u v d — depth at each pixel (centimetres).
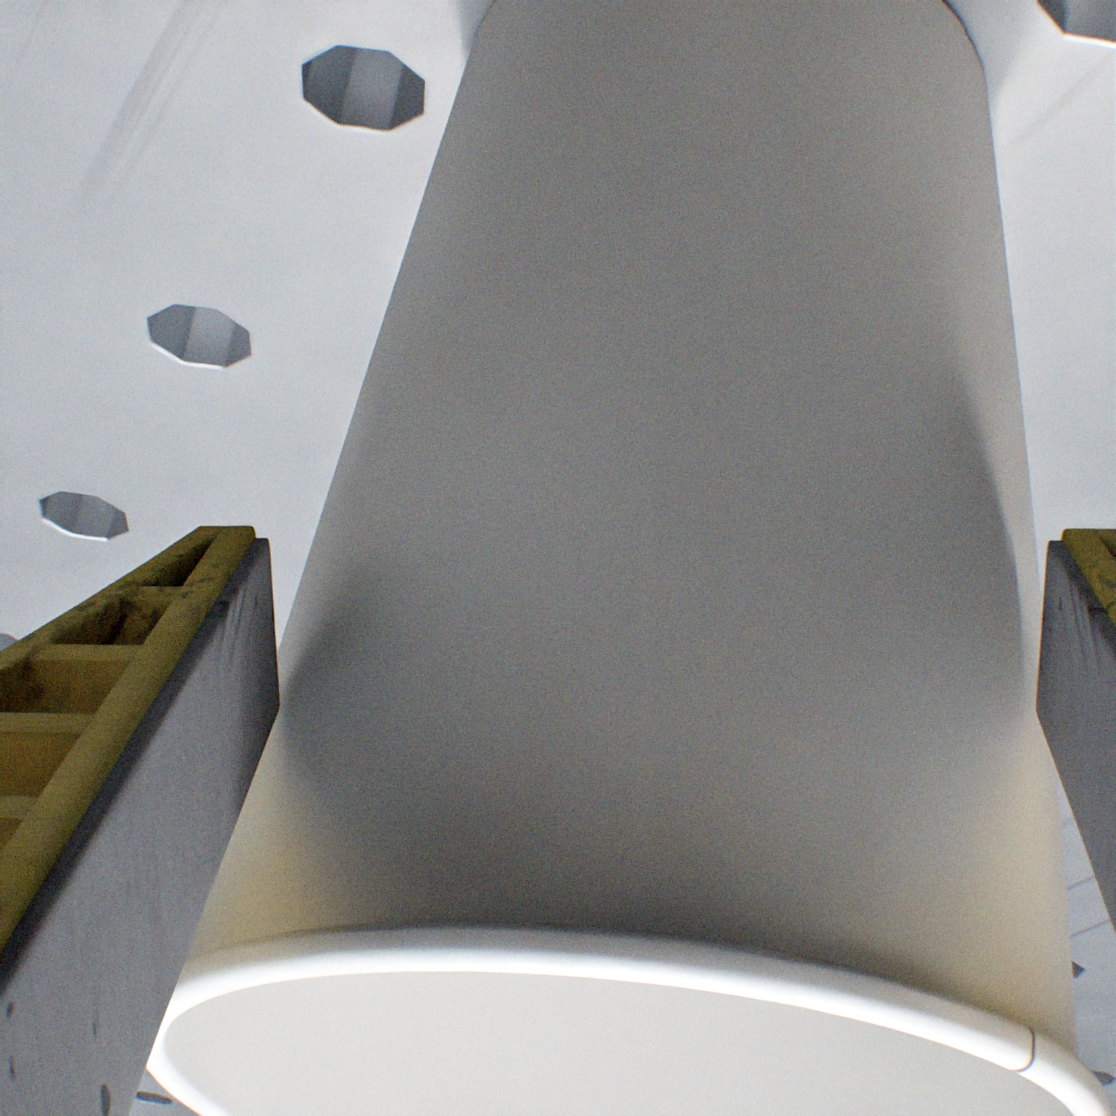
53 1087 9.1
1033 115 19.6
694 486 14.3
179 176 21.9
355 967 12.6
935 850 13.4
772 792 13.1
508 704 13.5
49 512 28.8
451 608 14.2
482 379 15.4
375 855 13.2
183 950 11.8
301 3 19.5
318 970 12.7
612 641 13.6
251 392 25.4
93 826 10.0
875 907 12.9
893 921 12.9
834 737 13.4
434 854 13.0
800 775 13.2
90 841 9.9
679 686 13.4
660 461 14.4
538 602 13.9
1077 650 13.1
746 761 13.1
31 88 20.9
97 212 22.6
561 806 13.0
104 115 21.2
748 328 15.2
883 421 15.1
